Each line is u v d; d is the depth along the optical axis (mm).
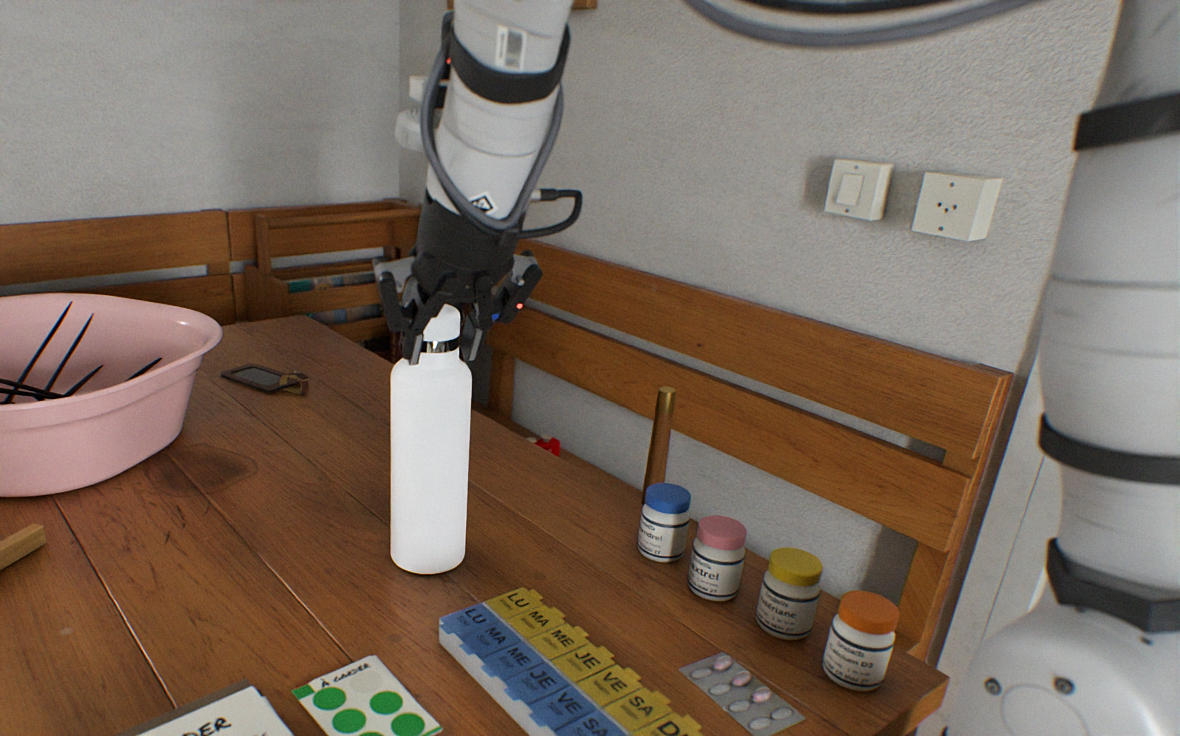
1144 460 419
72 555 819
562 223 609
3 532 851
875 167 1152
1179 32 406
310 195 2038
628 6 1469
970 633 1203
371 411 1170
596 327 1696
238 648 703
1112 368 407
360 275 2000
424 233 620
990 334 1110
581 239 1679
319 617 744
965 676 495
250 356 1354
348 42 1965
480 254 610
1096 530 475
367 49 1997
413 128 614
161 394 965
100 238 1749
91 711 632
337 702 645
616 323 1571
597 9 1526
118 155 1762
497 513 924
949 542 1159
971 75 1065
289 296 1753
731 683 688
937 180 1078
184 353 1106
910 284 1180
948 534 1155
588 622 753
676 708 660
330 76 1967
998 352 1107
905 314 1194
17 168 1664
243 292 1964
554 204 1721
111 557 818
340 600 768
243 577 796
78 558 814
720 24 361
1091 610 471
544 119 549
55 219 1734
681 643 733
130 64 1716
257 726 592
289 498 936
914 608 1225
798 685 690
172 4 1723
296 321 1536
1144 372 399
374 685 664
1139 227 392
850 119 1199
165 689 658
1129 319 398
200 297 1914
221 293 1939
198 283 1903
